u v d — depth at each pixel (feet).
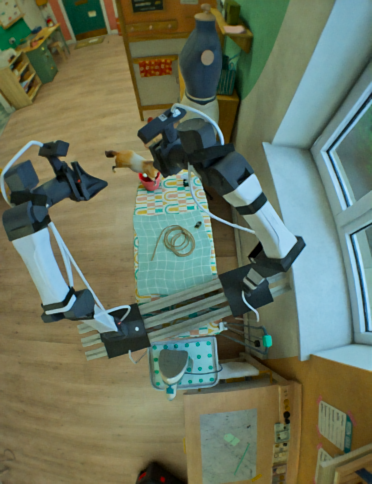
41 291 1.249
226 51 4.546
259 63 2.862
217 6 3.007
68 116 7.810
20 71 6.742
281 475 2.305
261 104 3.235
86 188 1.496
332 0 0.906
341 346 2.445
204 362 2.800
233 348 5.548
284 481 2.268
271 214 1.288
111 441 4.876
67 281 6.007
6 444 4.611
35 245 1.120
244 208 1.297
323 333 2.502
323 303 2.599
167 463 4.719
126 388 5.291
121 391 5.267
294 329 2.911
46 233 1.223
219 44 2.155
